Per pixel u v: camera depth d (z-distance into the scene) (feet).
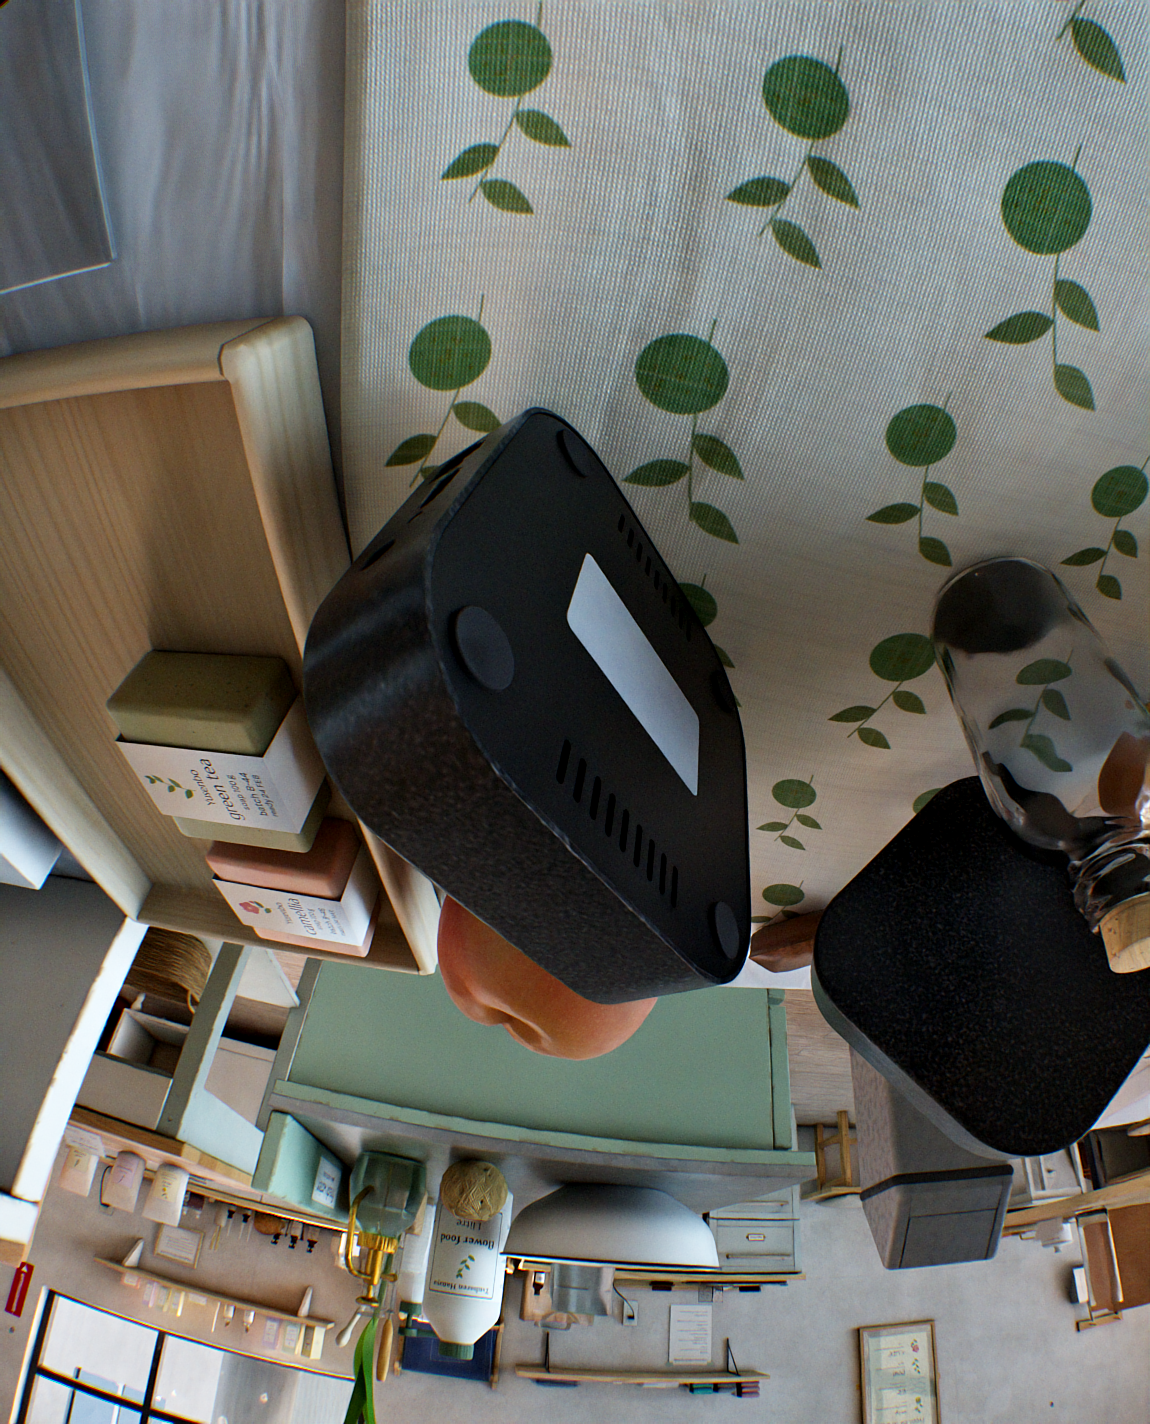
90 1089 3.341
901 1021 0.555
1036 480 0.448
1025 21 0.220
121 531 0.475
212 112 0.261
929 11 0.226
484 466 0.302
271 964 5.242
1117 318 0.347
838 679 0.612
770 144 0.297
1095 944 0.554
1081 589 0.516
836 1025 0.616
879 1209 5.409
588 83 0.272
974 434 0.428
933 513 0.480
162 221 0.308
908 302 0.361
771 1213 8.819
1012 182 0.295
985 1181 5.038
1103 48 0.222
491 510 0.298
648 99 0.280
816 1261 9.827
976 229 0.320
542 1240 1.633
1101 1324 9.559
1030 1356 9.086
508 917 0.320
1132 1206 5.937
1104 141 0.264
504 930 0.329
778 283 0.362
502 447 0.324
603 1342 8.329
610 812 0.324
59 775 0.719
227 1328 6.939
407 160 0.299
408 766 0.251
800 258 0.348
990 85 0.253
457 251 0.346
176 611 0.544
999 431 0.423
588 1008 0.630
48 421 0.389
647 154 0.304
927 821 0.656
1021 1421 8.244
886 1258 5.055
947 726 0.650
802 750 0.684
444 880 0.300
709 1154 1.666
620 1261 1.552
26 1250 3.213
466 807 0.260
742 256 0.350
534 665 0.295
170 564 0.505
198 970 4.957
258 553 0.501
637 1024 0.690
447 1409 7.139
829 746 0.679
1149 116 0.245
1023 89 0.251
